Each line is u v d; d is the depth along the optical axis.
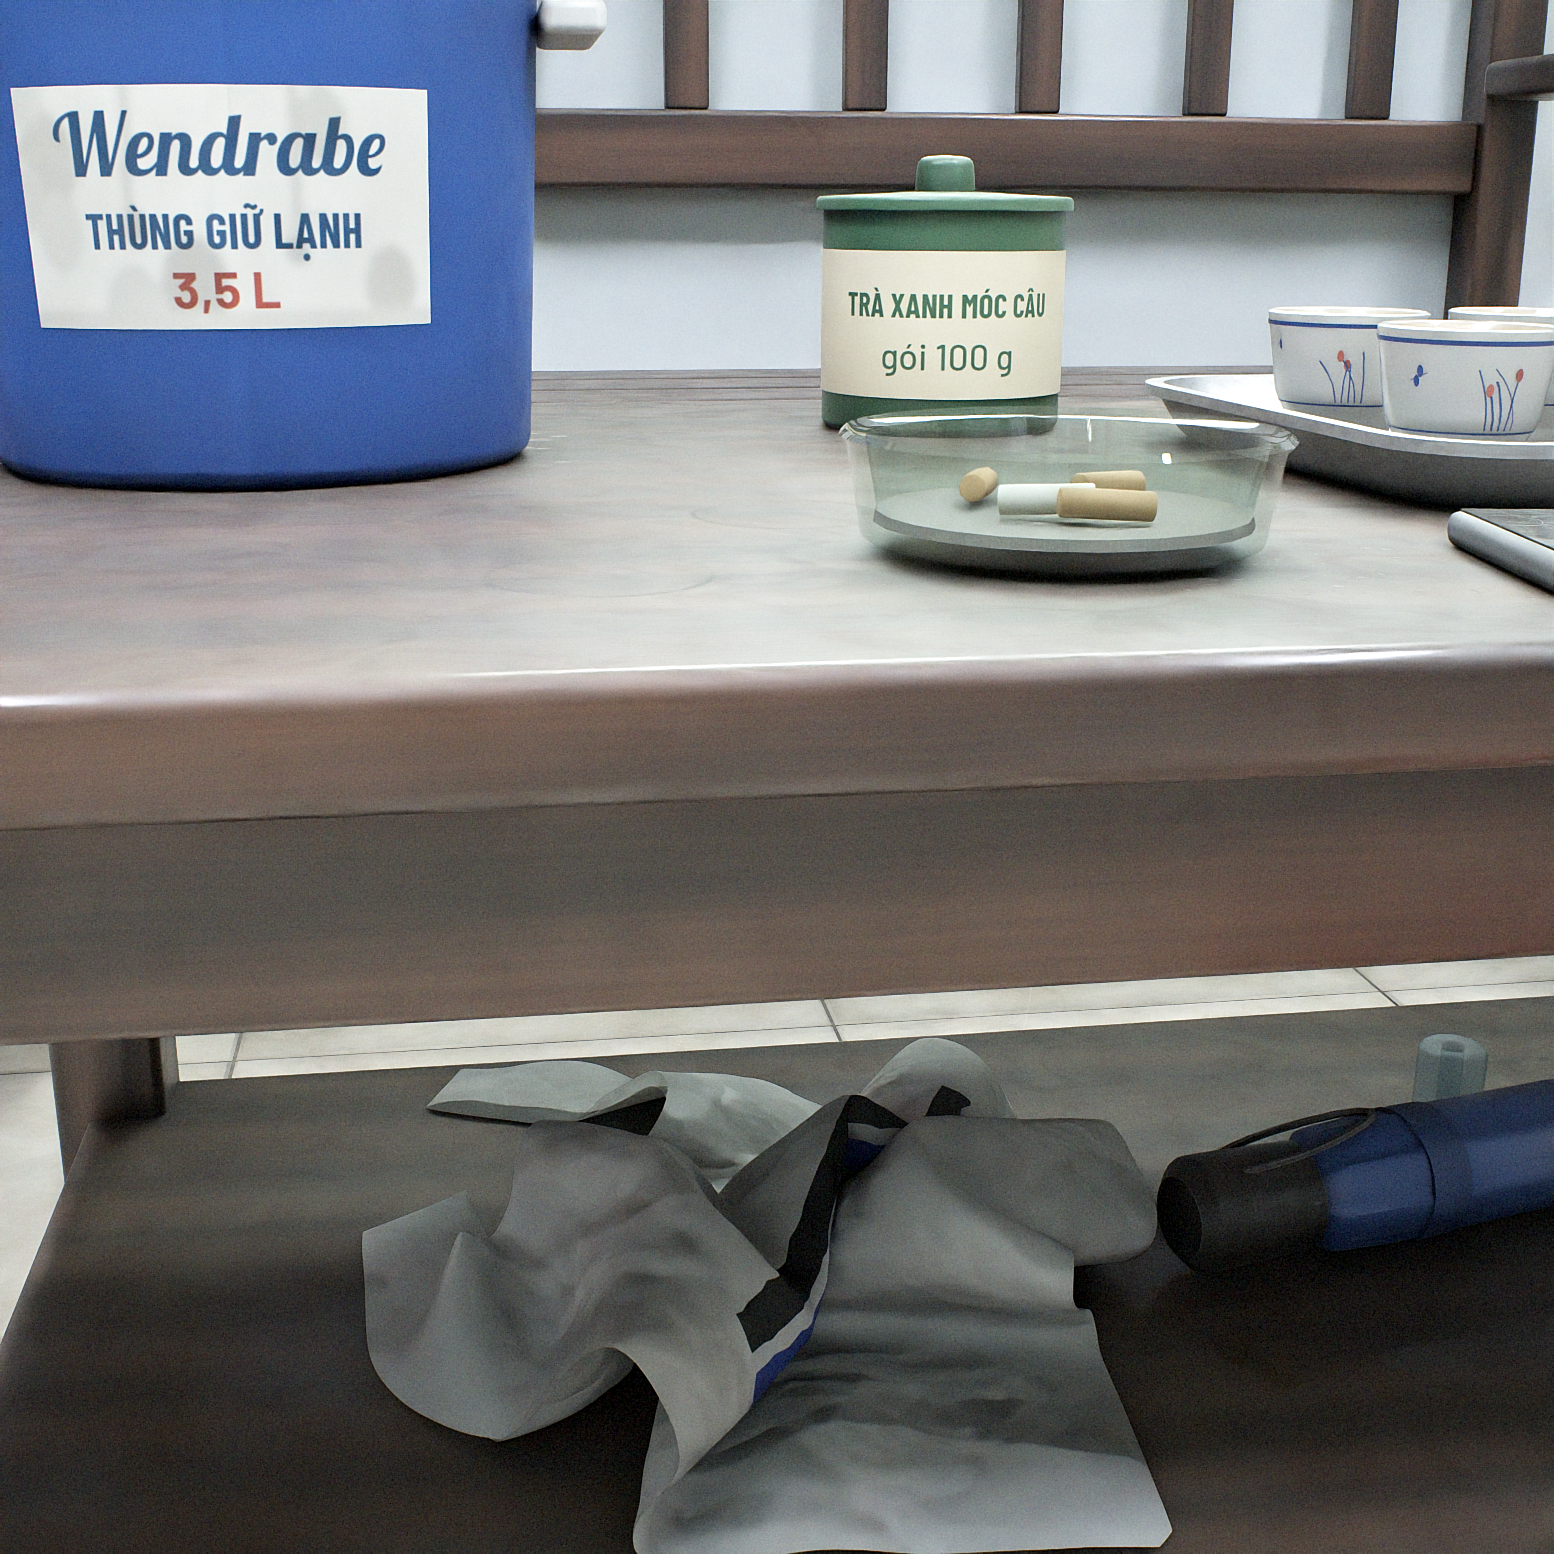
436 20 0.583
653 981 0.421
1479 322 0.641
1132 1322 0.698
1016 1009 1.345
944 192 0.742
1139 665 0.383
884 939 0.427
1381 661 0.390
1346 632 0.404
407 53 0.579
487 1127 0.845
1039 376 0.750
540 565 0.476
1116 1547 0.579
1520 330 0.591
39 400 0.601
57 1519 0.588
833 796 0.416
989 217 0.720
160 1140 0.831
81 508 0.566
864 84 1.400
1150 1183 0.798
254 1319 0.697
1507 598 0.441
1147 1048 0.927
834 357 0.759
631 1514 0.593
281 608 0.424
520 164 0.637
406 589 0.446
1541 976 1.403
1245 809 0.432
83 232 0.573
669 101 1.382
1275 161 1.456
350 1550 0.576
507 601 0.432
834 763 0.378
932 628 0.406
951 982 0.432
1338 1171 0.721
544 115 1.366
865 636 0.398
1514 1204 0.750
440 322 0.611
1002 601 0.434
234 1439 0.628
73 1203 0.778
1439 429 0.608
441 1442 0.628
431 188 0.597
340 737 0.361
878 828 0.419
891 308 0.733
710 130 1.386
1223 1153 0.722
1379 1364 0.672
